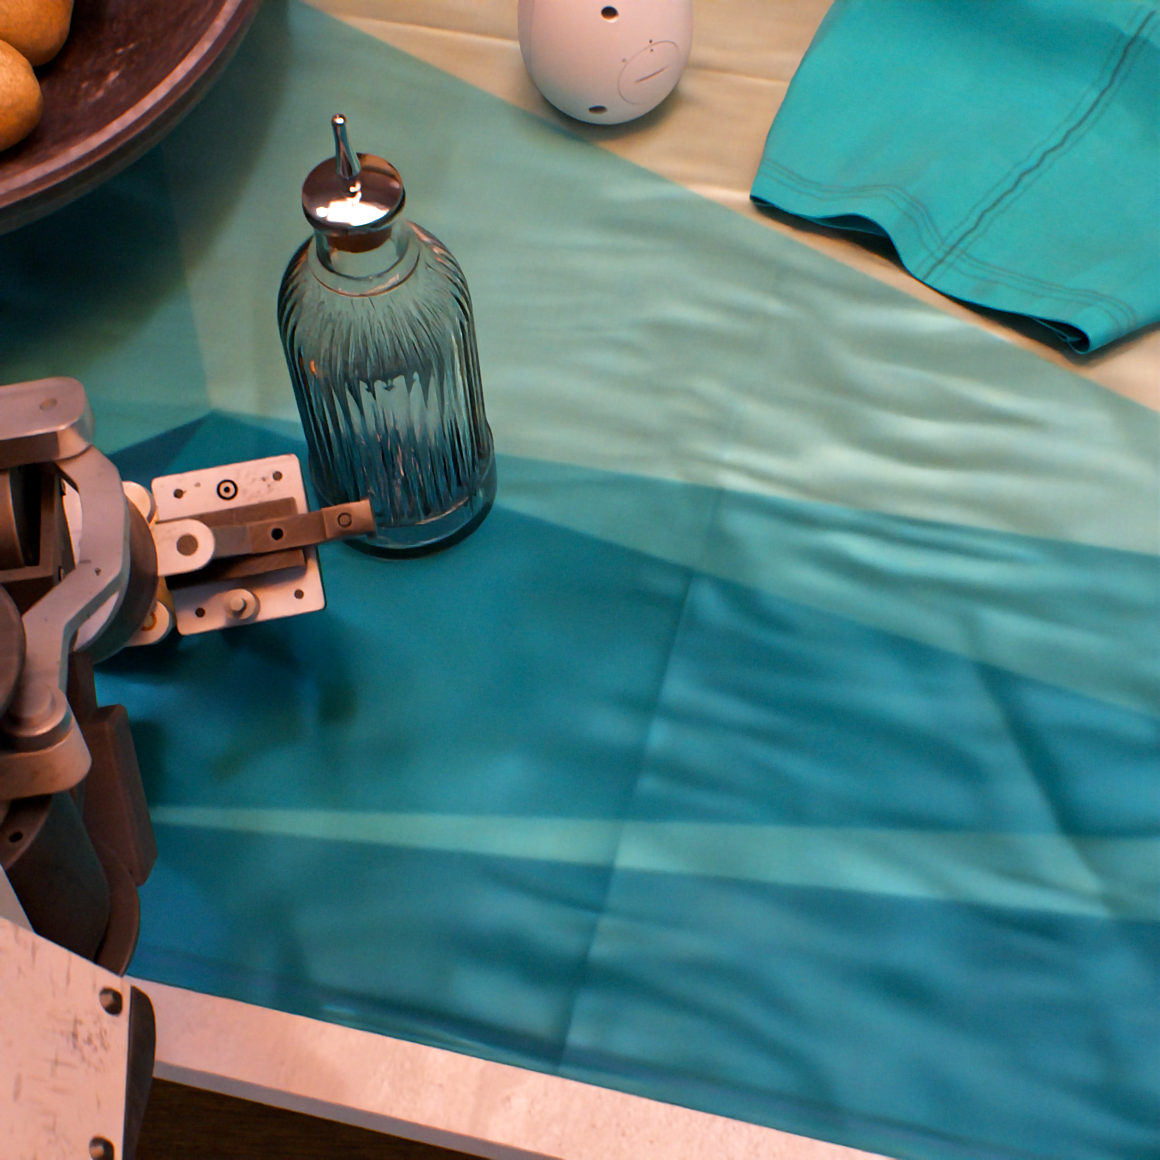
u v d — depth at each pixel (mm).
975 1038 574
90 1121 344
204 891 607
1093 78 760
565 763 627
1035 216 739
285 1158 1392
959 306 723
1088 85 762
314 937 598
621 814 617
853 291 729
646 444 694
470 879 606
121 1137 348
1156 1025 575
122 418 708
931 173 737
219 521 579
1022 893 598
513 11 816
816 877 603
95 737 489
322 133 782
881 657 644
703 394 705
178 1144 1400
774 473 685
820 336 718
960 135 756
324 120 786
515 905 601
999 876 601
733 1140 561
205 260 748
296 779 627
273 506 579
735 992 584
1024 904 596
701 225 749
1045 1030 575
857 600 656
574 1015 582
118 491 430
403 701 641
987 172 746
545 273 739
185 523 560
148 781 629
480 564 669
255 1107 1412
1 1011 341
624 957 591
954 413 697
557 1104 568
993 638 647
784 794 618
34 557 448
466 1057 577
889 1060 571
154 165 775
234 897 606
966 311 722
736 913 597
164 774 630
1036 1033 574
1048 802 614
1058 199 743
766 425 697
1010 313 720
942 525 671
